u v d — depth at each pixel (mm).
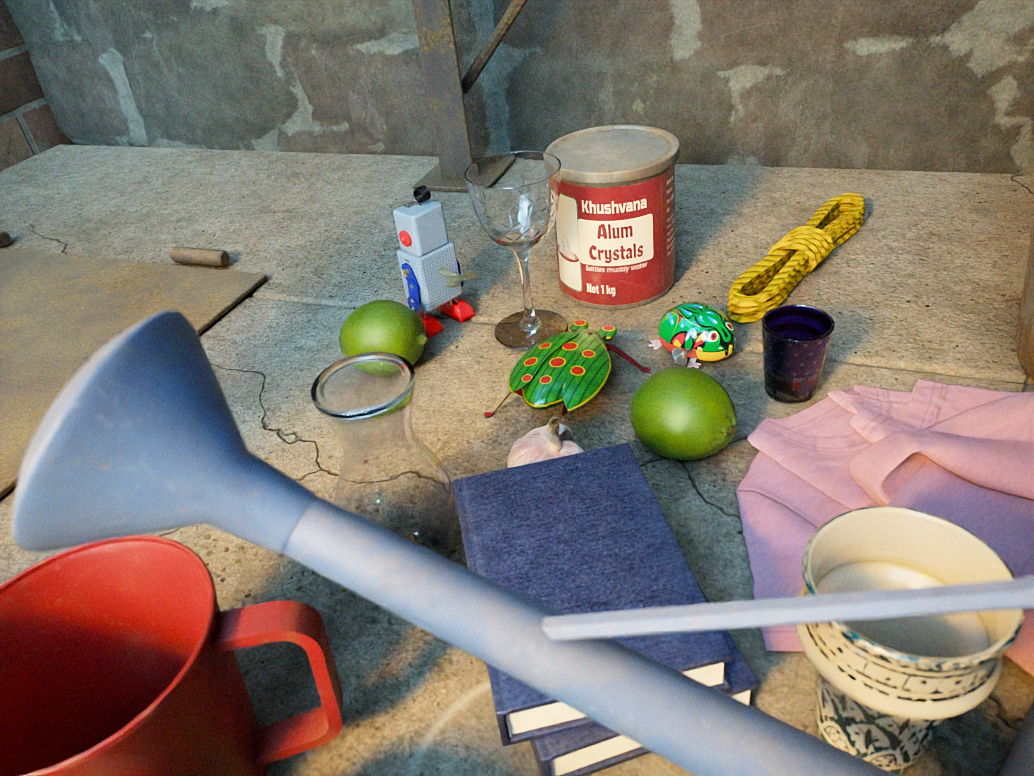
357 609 467
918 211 796
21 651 358
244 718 360
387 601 248
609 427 577
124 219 1019
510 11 888
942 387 566
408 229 656
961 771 356
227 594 488
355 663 437
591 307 713
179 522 238
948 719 376
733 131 987
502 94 1070
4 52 1284
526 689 351
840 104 920
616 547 412
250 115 1227
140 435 218
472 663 429
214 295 800
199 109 1257
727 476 523
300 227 936
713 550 474
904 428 526
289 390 661
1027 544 423
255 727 379
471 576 256
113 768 290
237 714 350
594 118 1028
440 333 708
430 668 429
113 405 212
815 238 719
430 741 395
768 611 224
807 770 261
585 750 366
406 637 447
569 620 251
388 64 1093
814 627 321
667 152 655
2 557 537
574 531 424
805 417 559
